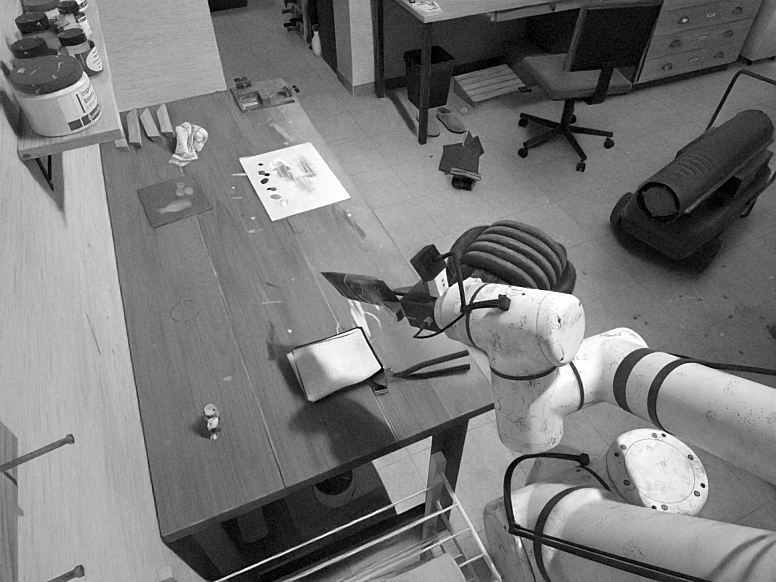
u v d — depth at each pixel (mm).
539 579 778
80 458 700
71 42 963
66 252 967
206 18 2976
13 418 546
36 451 453
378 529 1565
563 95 2820
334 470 1054
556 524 739
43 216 892
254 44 4273
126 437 964
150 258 1441
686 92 3767
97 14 1242
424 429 1103
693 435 650
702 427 631
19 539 477
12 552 422
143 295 1350
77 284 972
